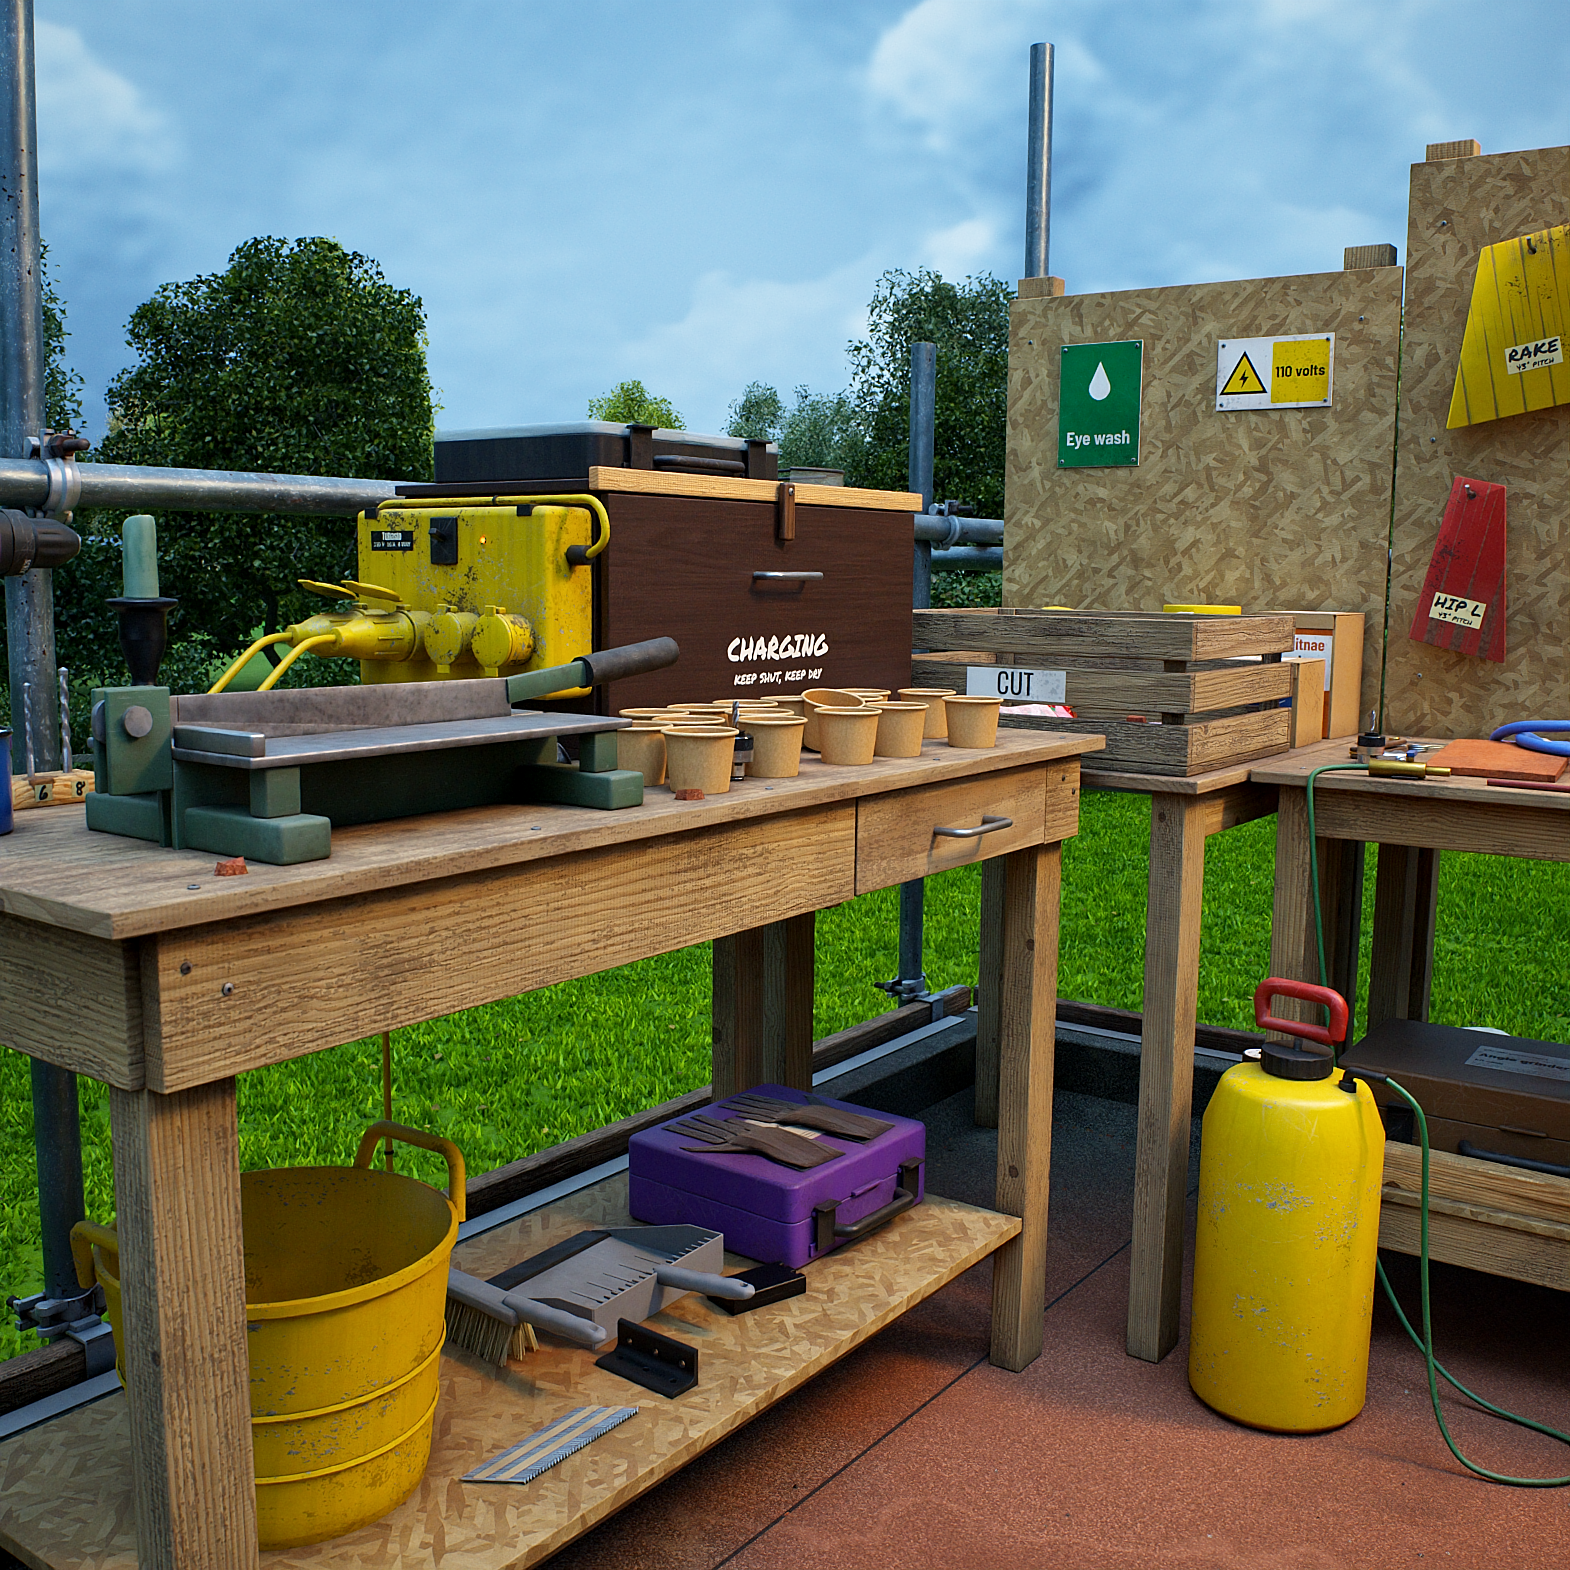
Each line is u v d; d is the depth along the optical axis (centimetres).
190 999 102.5
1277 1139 193.3
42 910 100.4
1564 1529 177.5
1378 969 261.3
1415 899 263.7
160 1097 103.8
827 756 173.8
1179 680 204.7
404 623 170.9
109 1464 148.4
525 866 126.2
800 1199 192.1
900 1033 318.0
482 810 137.9
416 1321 139.8
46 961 106.3
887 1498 183.7
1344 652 257.5
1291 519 270.8
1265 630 224.7
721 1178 197.7
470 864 119.3
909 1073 298.3
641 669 156.8
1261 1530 177.7
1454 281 251.5
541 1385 165.1
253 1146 972.8
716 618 184.9
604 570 169.8
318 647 171.7
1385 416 260.0
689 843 142.7
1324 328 264.2
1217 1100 202.0
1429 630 255.4
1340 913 265.5
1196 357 277.6
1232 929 1615.2
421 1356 141.7
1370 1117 195.8
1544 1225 202.0
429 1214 154.6
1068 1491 185.4
